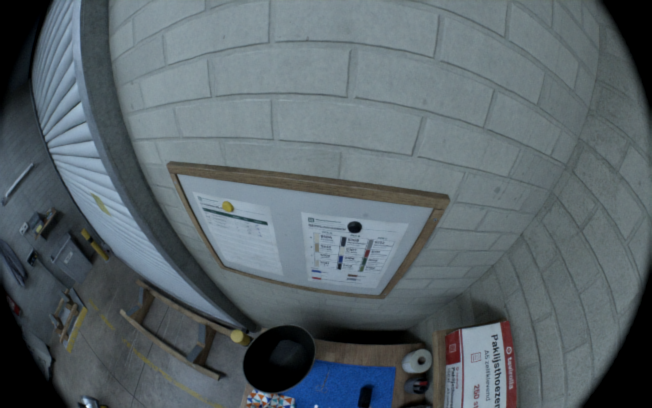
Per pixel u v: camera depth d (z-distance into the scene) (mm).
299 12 178
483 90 193
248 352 449
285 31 196
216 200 397
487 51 156
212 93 260
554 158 204
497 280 392
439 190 311
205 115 286
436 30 163
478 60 169
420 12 153
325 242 422
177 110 282
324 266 488
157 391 616
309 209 367
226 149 325
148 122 304
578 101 116
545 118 173
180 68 231
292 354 593
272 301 805
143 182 414
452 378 206
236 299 939
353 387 533
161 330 1123
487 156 251
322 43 203
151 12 152
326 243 424
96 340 629
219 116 285
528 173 244
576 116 134
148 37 184
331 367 612
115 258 1545
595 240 98
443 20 151
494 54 155
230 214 418
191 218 457
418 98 227
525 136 207
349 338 1192
